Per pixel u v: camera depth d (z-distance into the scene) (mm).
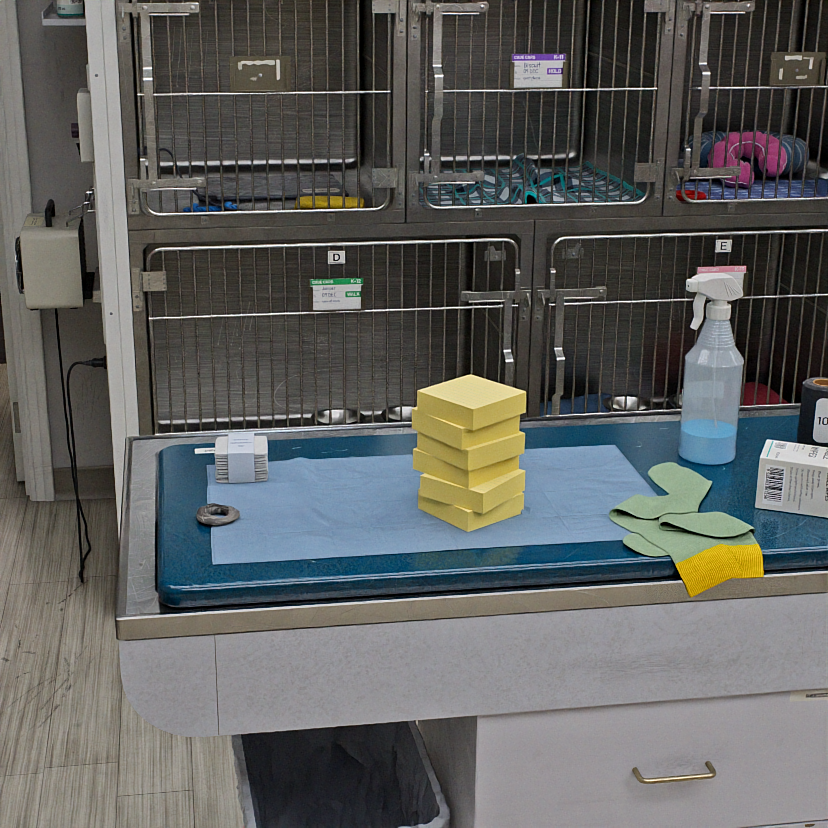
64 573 3941
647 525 1936
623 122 3817
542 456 2179
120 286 3427
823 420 2193
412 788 2233
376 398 4377
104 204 3349
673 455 2190
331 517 1958
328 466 2133
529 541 1891
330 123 4083
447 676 1840
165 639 1760
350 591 1794
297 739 2352
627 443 2236
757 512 1989
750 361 4537
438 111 3354
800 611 1893
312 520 1941
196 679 1784
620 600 1841
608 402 3837
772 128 4297
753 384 4470
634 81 3712
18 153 4059
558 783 1936
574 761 1928
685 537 1897
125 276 3421
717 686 1911
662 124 3512
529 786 1930
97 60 3241
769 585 1869
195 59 3966
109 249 3385
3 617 3698
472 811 1947
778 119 4291
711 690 1912
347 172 4053
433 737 2238
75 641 3583
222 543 1876
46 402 4308
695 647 1886
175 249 3404
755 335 4510
